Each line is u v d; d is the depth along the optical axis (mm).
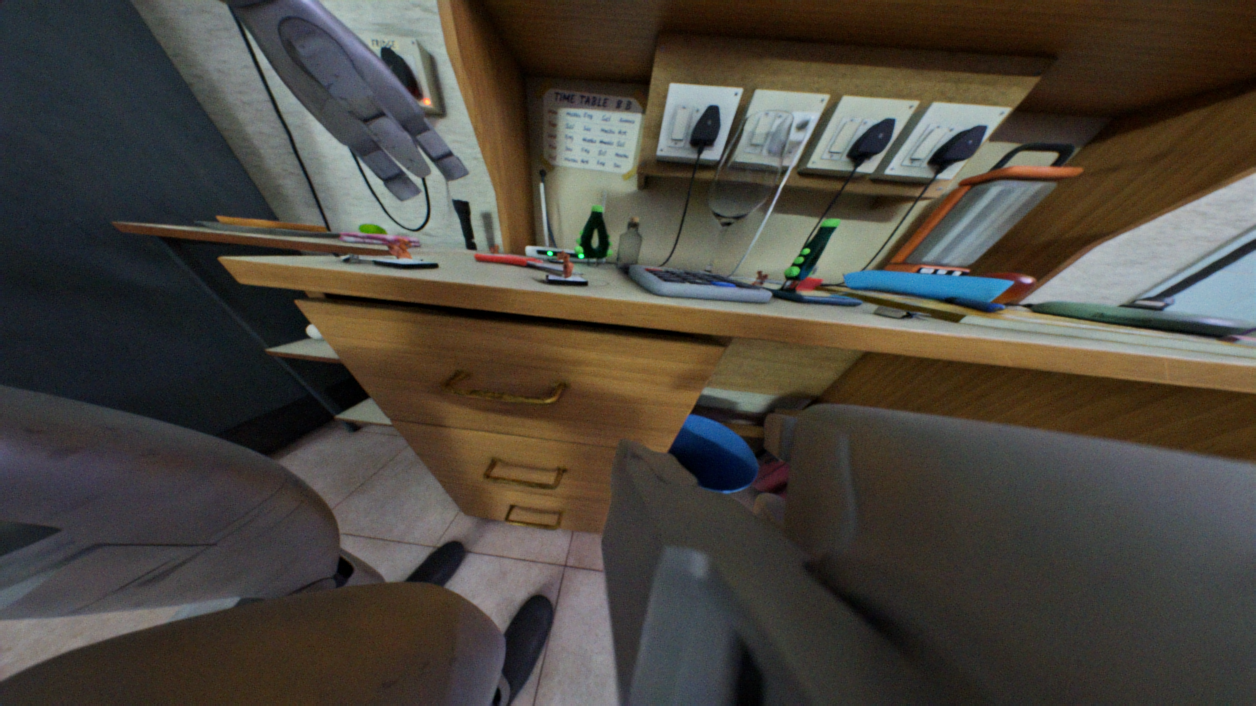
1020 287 315
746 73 339
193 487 143
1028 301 604
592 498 393
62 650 357
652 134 389
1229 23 252
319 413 773
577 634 418
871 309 216
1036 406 415
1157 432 321
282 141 546
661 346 184
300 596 83
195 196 486
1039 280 440
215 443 165
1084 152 419
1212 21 251
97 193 399
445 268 212
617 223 570
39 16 342
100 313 419
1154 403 326
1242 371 140
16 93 338
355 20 422
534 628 405
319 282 164
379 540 519
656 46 332
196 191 487
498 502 452
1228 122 317
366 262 201
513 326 186
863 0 263
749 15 291
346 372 825
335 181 587
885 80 331
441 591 128
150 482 129
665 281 176
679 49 331
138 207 434
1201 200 460
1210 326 256
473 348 205
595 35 338
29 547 112
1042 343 142
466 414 271
